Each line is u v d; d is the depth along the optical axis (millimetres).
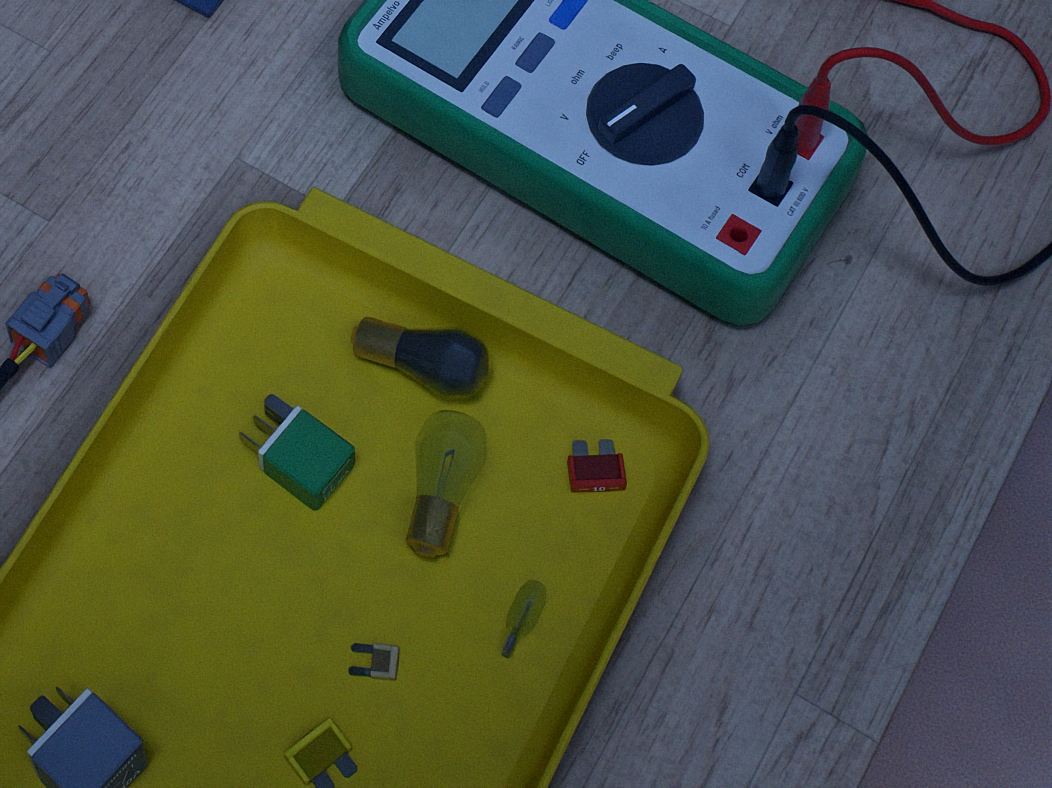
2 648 734
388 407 781
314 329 799
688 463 756
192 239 826
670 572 749
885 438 774
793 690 725
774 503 762
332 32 877
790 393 784
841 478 766
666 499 755
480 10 843
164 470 770
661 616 740
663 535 730
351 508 760
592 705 724
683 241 780
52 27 882
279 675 728
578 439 772
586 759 714
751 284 771
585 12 842
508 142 805
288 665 730
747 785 708
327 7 884
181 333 791
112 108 860
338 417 779
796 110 751
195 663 731
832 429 776
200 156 846
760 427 777
